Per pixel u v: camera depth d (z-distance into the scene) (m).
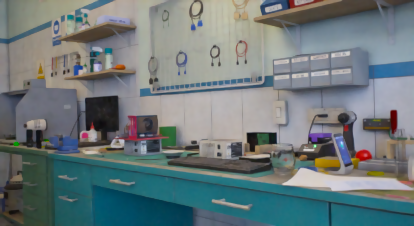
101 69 3.119
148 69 2.754
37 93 3.250
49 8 4.058
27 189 2.749
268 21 1.885
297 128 1.987
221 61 2.351
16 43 4.738
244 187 1.271
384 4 1.616
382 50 1.683
